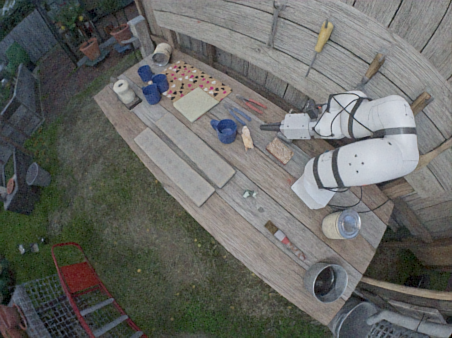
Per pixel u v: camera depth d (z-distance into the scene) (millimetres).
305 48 477
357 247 546
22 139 1848
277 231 590
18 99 1473
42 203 1453
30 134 1955
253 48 635
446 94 192
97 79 2264
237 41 660
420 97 253
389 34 243
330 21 344
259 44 598
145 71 869
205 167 692
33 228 1333
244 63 1035
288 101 1017
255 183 683
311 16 373
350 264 526
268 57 620
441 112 231
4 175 1228
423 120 298
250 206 647
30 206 1373
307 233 592
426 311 168
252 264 562
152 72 927
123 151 1700
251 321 1036
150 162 736
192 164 725
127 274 1210
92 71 2386
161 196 1490
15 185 1138
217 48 1089
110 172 1603
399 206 749
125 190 1515
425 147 331
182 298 1143
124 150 1694
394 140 218
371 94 408
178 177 680
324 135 465
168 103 865
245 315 1068
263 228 612
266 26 510
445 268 590
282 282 526
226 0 526
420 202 610
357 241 556
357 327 543
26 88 1892
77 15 1589
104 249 1283
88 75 2352
